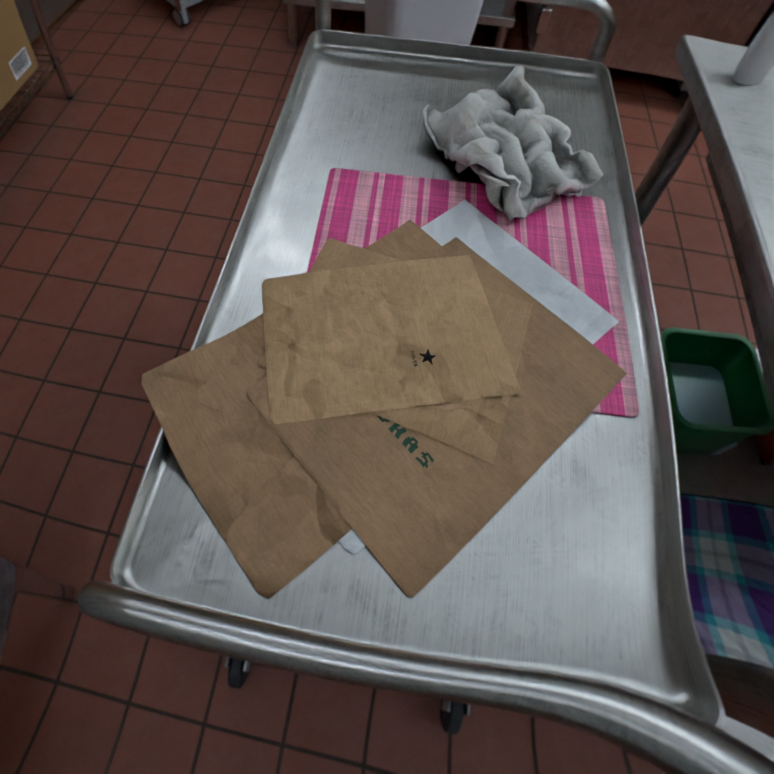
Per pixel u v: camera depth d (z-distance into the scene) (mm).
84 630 1068
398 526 444
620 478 466
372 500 454
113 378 1409
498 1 2095
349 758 945
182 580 421
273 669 1037
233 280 589
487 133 669
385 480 464
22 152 1915
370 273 586
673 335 1052
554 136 671
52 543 1172
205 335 542
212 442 484
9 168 1868
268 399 506
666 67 1882
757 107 632
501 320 553
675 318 1514
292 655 296
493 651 390
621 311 565
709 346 1062
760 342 631
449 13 1708
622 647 387
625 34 1827
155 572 424
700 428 928
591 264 600
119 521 1206
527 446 483
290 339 539
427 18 1695
